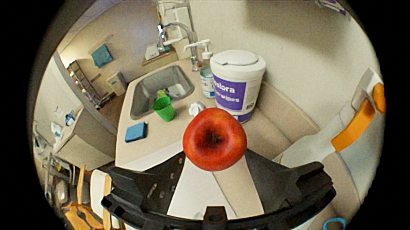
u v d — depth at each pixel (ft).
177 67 2.064
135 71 8.379
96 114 3.167
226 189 0.632
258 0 0.433
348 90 0.193
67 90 1.568
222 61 0.601
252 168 0.294
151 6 5.016
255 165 0.276
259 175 0.247
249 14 0.601
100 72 6.283
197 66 1.601
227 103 0.796
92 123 2.766
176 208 0.557
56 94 1.150
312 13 0.188
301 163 0.306
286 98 0.684
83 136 2.050
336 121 0.167
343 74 0.199
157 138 1.003
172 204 0.579
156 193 0.190
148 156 0.866
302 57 0.435
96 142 2.673
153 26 6.428
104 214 0.907
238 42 0.939
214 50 1.476
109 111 6.600
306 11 0.213
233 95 0.707
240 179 0.663
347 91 0.201
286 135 0.785
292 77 0.586
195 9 1.241
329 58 0.254
